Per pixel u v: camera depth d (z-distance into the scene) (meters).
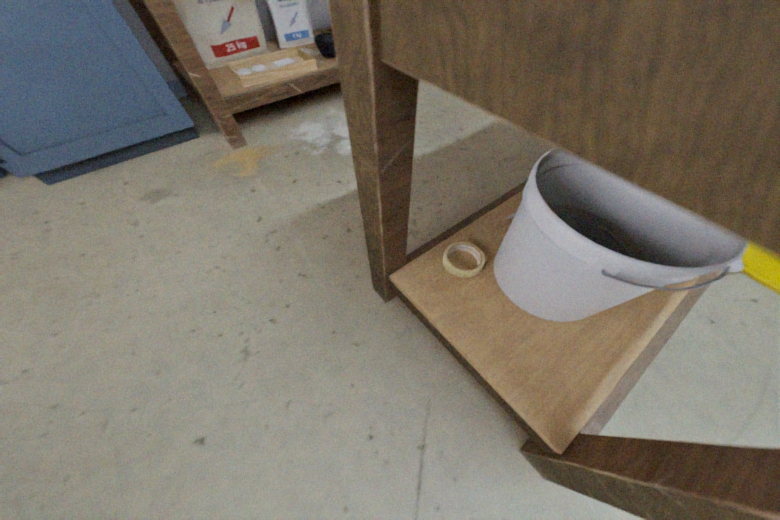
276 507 0.501
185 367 0.642
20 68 0.763
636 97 0.126
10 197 0.973
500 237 0.671
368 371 0.638
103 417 0.582
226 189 1.002
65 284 0.769
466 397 0.608
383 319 0.713
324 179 1.037
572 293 0.431
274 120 1.282
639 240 0.510
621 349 0.514
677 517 0.263
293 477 0.526
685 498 0.238
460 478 0.526
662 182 0.136
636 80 0.123
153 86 0.947
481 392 0.614
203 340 0.679
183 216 0.923
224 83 1.108
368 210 0.446
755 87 0.100
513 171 1.070
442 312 0.556
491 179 1.042
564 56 0.138
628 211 0.515
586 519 0.494
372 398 0.606
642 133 0.132
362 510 0.499
